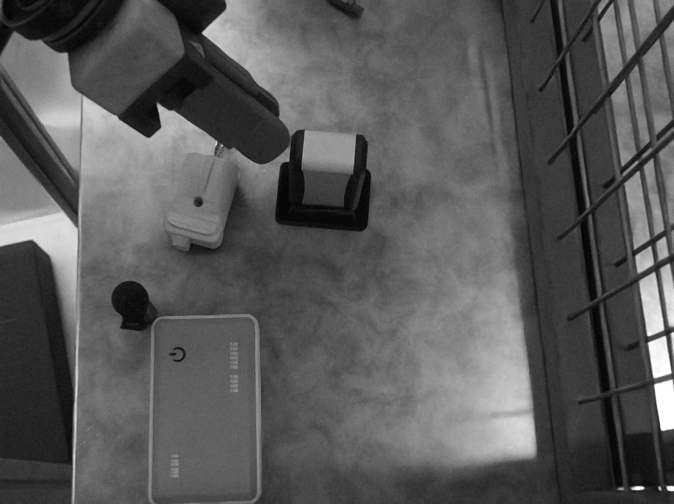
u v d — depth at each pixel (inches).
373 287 22.69
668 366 22.57
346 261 22.84
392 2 25.00
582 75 23.22
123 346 21.91
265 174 23.37
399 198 23.40
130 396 21.59
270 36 24.49
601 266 21.82
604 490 19.75
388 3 24.99
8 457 49.04
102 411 21.45
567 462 20.77
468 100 24.30
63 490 32.36
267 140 19.34
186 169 22.07
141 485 21.03
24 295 51.57
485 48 24.77
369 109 24.06
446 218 23.32
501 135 24.07
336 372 22.04
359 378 22.03
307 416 21.70
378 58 24.50
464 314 22.64
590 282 22.58
